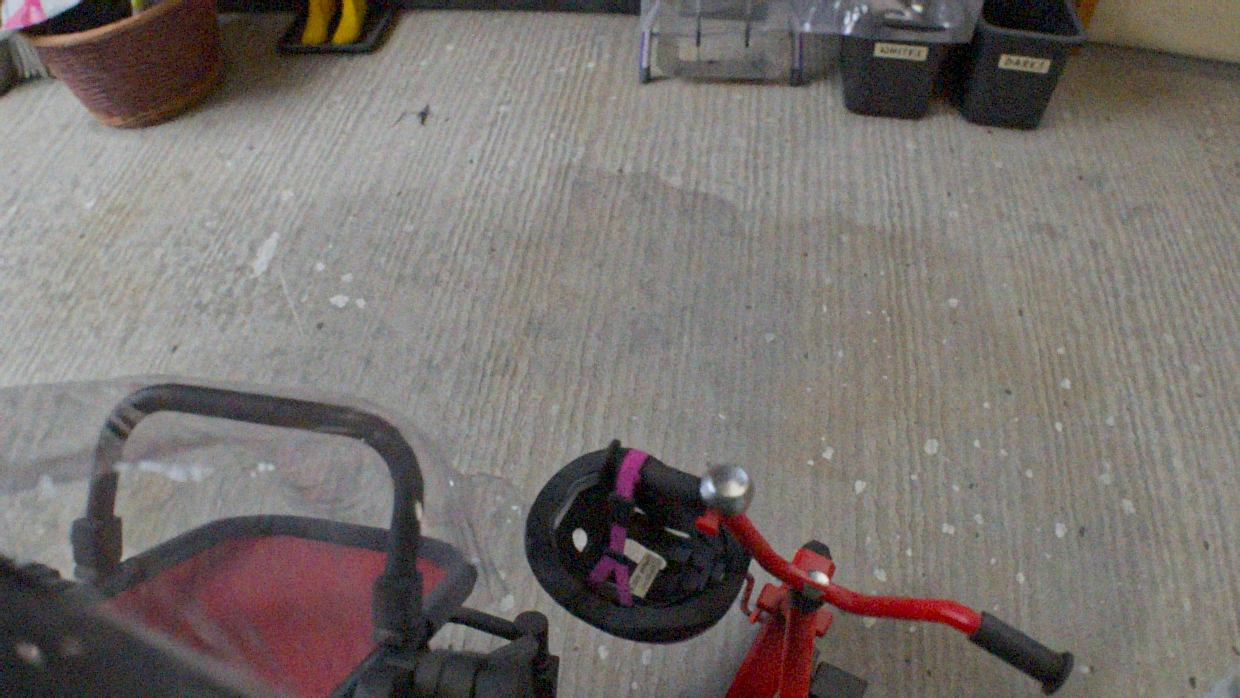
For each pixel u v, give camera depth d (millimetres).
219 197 1930
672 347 1647
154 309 1734
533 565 888
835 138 1995
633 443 1527
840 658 1293
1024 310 1685
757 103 2074
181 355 1661
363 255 1805
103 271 1805
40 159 2054
